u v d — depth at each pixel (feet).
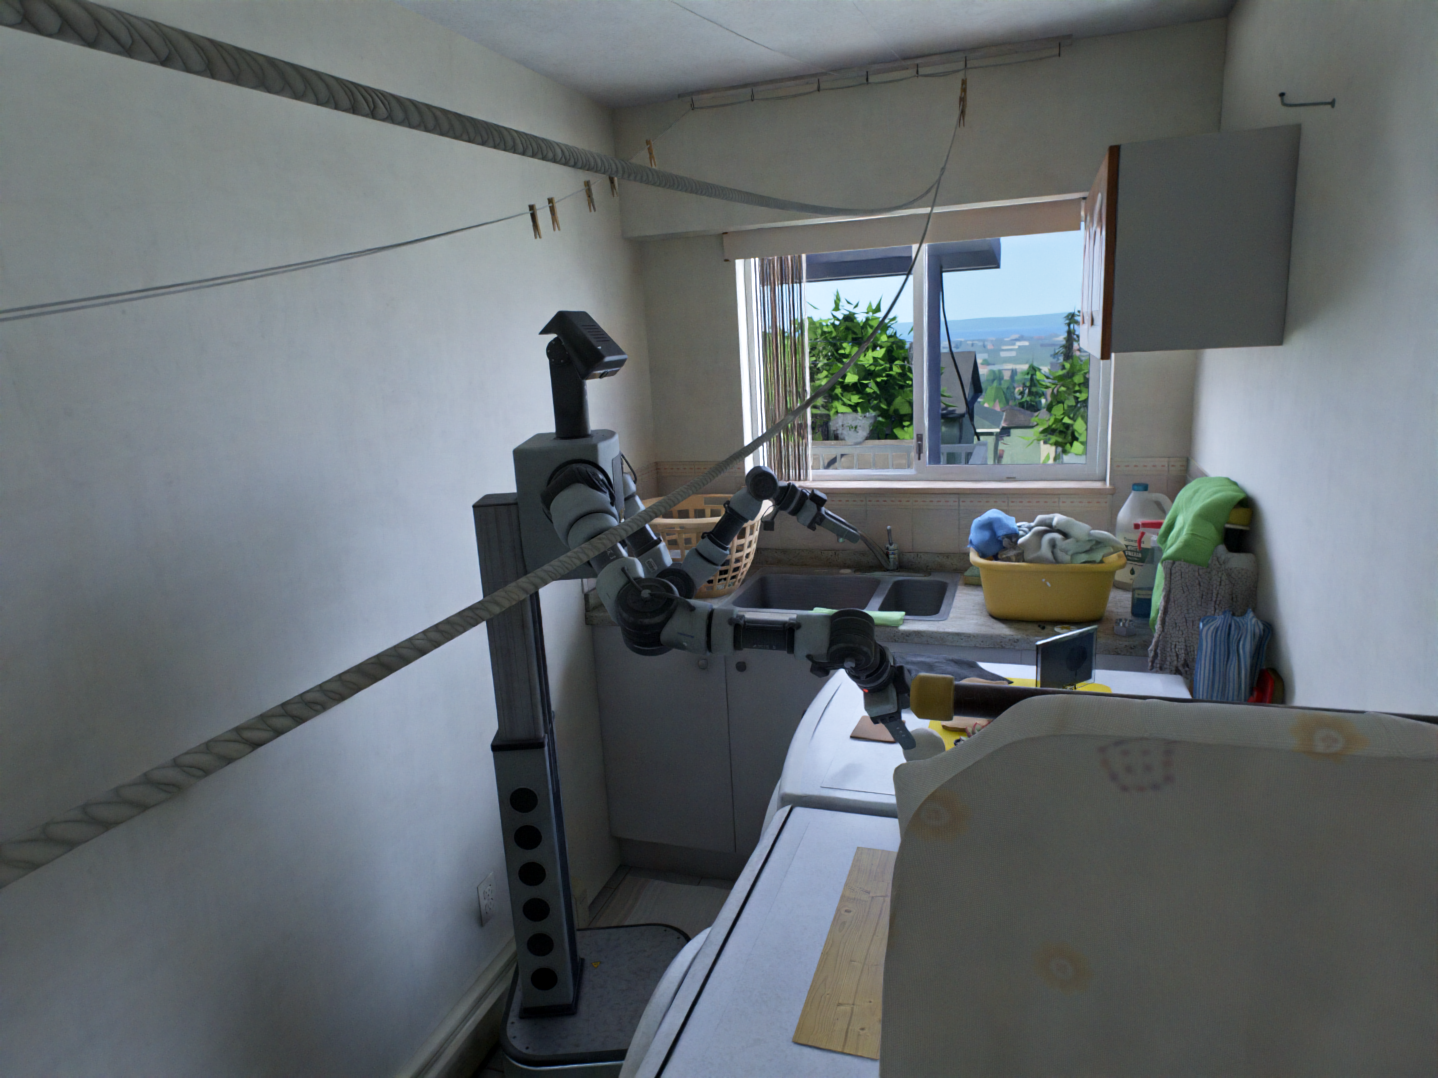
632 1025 6.483
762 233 9.461
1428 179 3.561
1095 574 7.698
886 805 4.778
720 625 4.381
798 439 10.066
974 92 8.253
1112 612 8.137
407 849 6.535
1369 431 4.122
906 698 4.931
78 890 4.264
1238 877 1.855
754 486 6.504
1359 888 1.784
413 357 6.475
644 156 9.380
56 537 4.130
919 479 10.026
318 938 5.727
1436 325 3.459
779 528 10.348
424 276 6.571
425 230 6.570
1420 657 3.530
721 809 9.171
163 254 4.604
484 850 7.469
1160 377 8.738
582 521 4.960
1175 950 1.921
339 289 5.772
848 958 3.642
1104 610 7.891
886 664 4.453
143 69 4.479
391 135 6.202
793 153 8.892
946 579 9.459
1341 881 1.792
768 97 8.846
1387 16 4.025
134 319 4.464
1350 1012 1.829
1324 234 4.837
